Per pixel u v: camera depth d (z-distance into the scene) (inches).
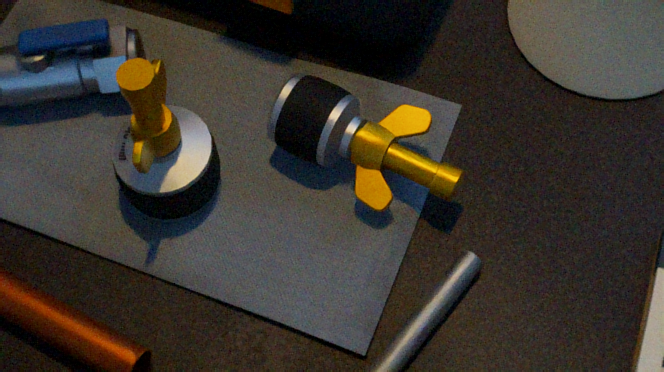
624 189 15.00
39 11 16.84
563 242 14.64
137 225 14.91
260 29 16.61
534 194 15.02
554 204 14.93
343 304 14.20
